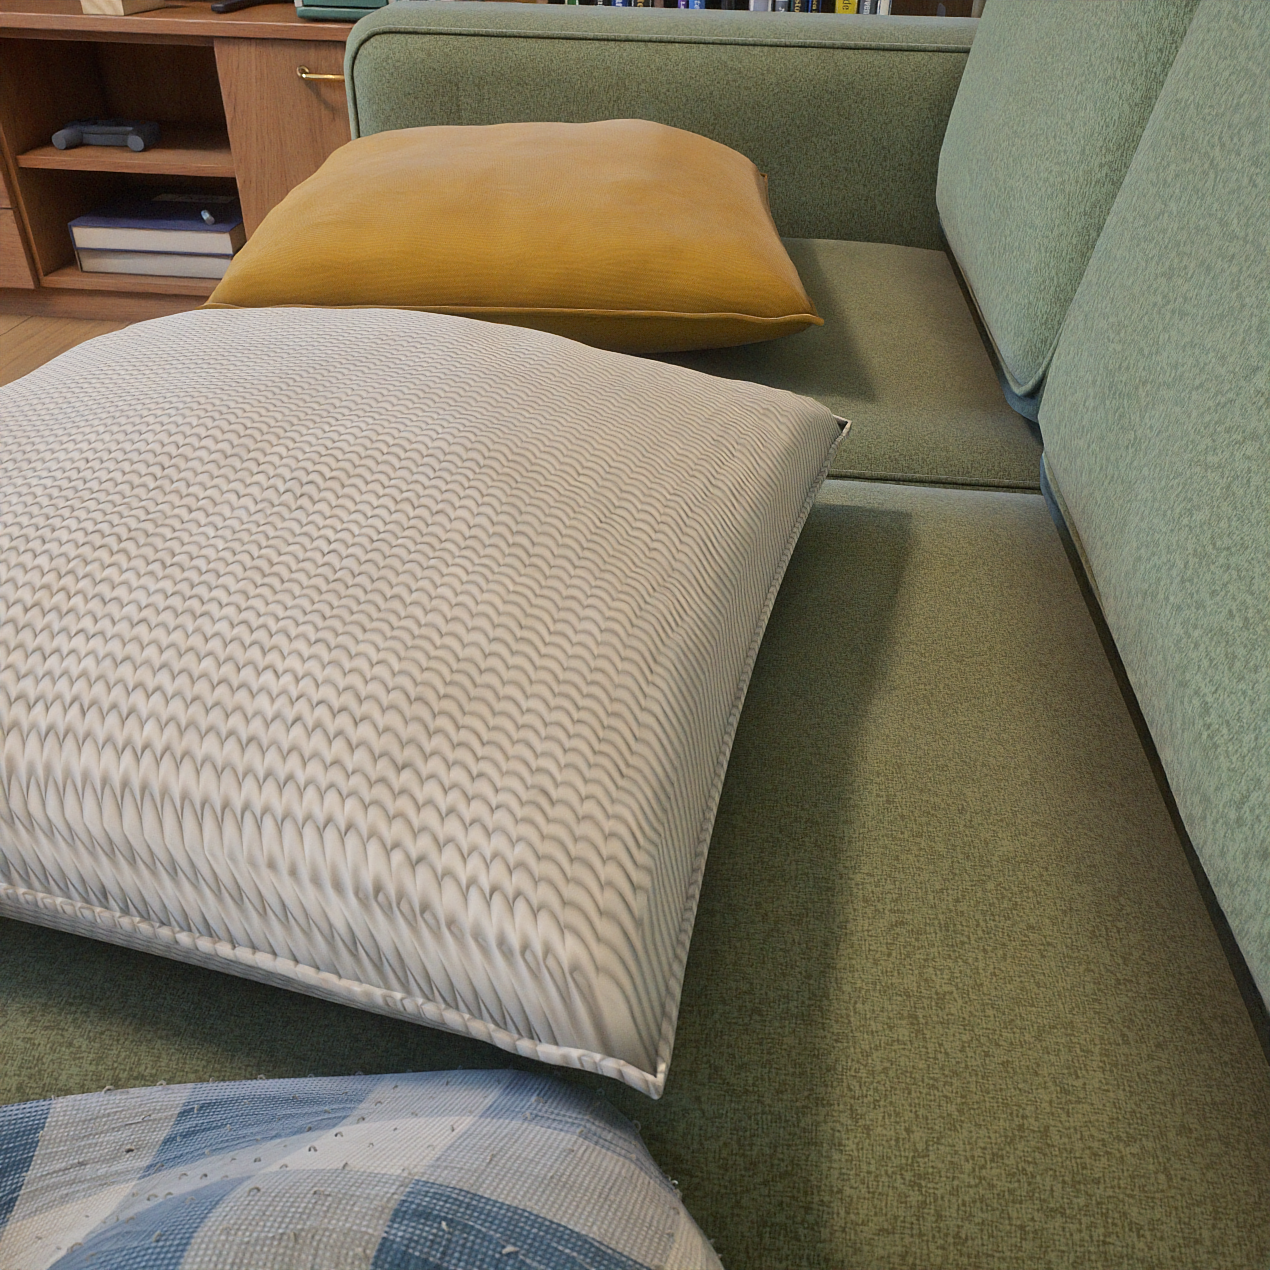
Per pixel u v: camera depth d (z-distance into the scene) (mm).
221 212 2110
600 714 329
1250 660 326
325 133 1853
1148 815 432
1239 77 434
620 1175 258
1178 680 363
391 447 404
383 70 1099
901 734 450
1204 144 449
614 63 1076
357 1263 220
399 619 339
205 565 352
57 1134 304
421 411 429
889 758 436
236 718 313
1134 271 494
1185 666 360
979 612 539
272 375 448
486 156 828
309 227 754
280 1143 280
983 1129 316
